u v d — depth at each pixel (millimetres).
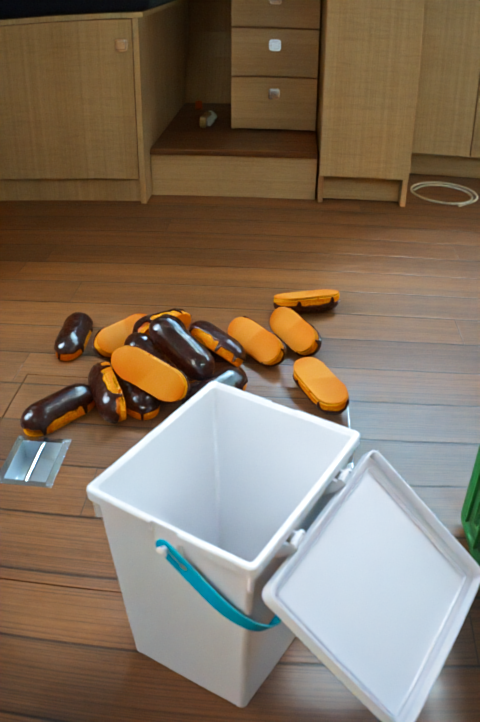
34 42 1704
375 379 1174
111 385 1062
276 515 750
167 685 681
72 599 777
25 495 927
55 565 821
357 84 1736
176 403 1115
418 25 1636
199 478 742
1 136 1852
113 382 1070
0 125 1835
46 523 882
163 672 695
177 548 551
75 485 947
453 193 2041
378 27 1651
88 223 1801
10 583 793
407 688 541
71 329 1240
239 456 741
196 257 1606
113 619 754
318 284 1486
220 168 1935
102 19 1666
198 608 593
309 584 546
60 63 1732
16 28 1686
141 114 1793
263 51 1969
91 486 585
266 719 646
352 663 527
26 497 923
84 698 663
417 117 2049
